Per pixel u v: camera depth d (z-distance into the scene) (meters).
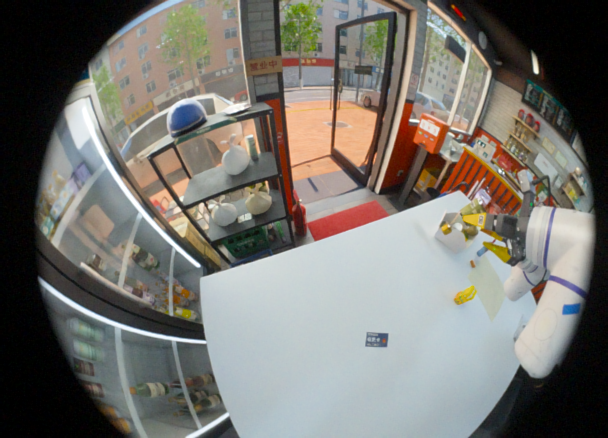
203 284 0.572
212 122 0.544
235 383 0.349
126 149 1.435
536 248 0.082
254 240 1.290
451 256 0.642
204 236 0.966
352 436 0.228
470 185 1.102
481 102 1.266
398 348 0.429
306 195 2.067
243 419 0.259
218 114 0.669
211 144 2.385
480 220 0.215
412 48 0.635
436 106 3.533
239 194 1.745
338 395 0.343
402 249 0.679
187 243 0.917
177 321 0.532
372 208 1.917
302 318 0.514
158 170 0.516
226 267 1.449
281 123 0.967
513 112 0.803
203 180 0.881
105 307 0.170
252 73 0.605
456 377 0.297
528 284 0.181
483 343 0.348
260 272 0.619
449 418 0.176
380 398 0.320
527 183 0.105
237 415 0.266
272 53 0.559
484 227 0.200
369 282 0.592
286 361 0.419
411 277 0.594
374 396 0.328
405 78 0.921
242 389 0.339
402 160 1.740
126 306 0.269
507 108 0.882
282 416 0.288
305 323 0.503
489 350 0.313
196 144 1.804
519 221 0.129
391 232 0.737
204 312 0.500
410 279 0.589
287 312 0.526
